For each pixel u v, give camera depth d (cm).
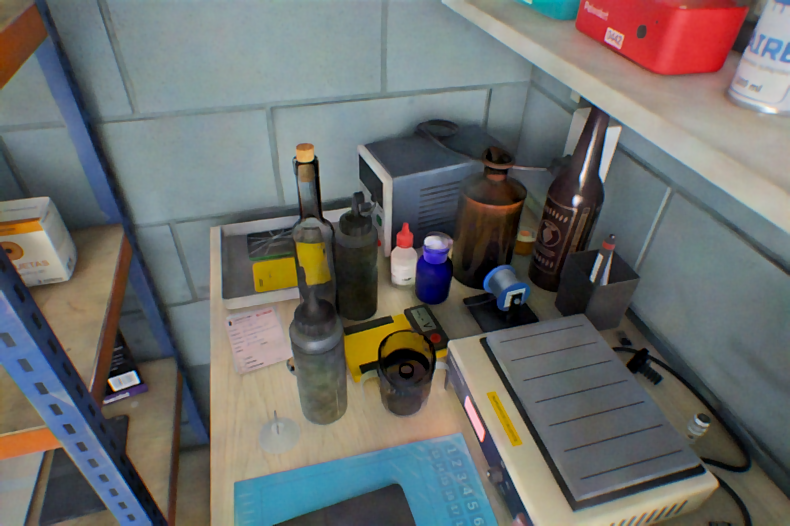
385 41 81.8
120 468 65.3
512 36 59.0
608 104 44.9
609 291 68.5
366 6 77.3
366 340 70.5
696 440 60.8
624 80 45.8
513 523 49.9
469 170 81.9
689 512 54.1
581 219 71.6
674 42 44.6
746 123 38.8
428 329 70.9
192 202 89.8
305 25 76.7
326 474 56.4
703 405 64.7
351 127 89.1
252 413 62.7
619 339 72.9
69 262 76.2
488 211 71.7
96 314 70.2
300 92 82.8
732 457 59.1
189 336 109.1
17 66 55.1
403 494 53.9
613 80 45.8
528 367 58.7
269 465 57.4
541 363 59.2
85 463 61.7
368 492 54.8
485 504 54.0
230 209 92.7
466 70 88.2
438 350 69.1
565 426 52.7
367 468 57.0
